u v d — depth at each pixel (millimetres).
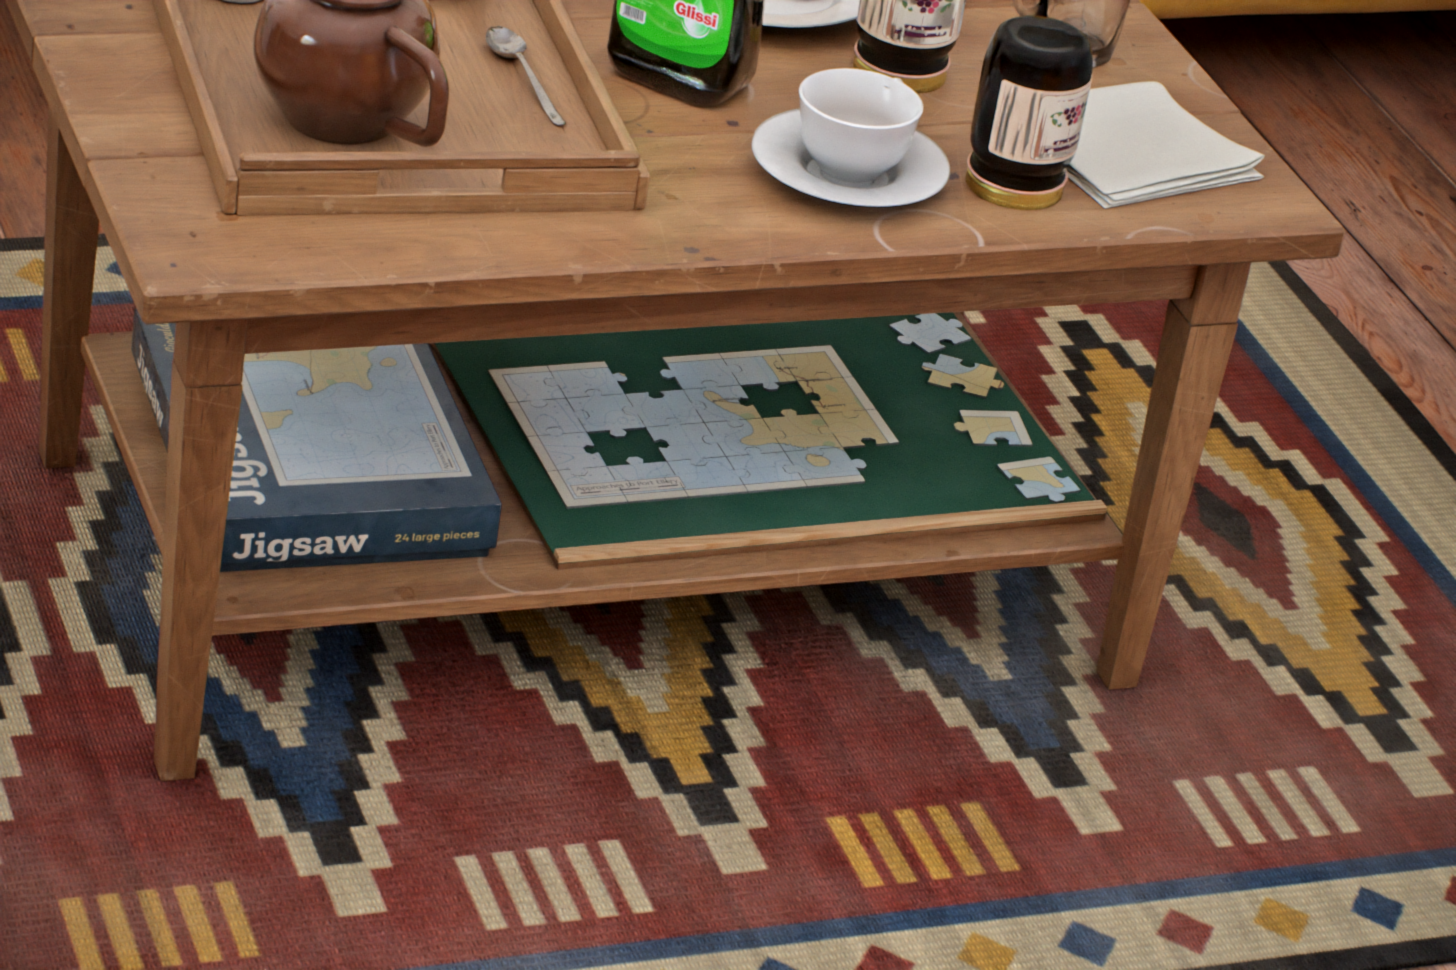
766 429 3236
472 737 3062
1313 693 3273
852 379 3321
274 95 2838
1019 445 3273
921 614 3289
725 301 2893
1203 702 3240
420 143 2798
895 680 3205
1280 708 3248
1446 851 3117
